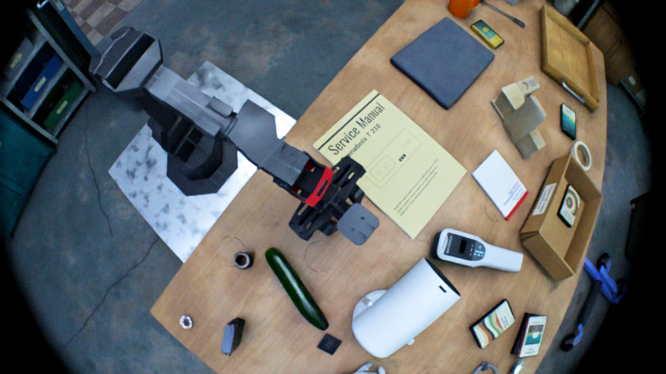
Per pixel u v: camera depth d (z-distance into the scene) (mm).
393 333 431
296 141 690
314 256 603
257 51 1774
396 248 609
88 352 1086
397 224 626
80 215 1392
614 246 1311
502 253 542
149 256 1339
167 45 1817
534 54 821
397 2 1961
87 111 1645
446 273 587
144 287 1278
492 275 581
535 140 620
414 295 436
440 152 677
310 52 1769
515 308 548
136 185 742
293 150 401
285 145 399
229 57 1760
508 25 863
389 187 648
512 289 565
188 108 376
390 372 511
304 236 475
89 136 1576
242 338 537
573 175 623
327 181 427
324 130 700
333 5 1928
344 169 502
